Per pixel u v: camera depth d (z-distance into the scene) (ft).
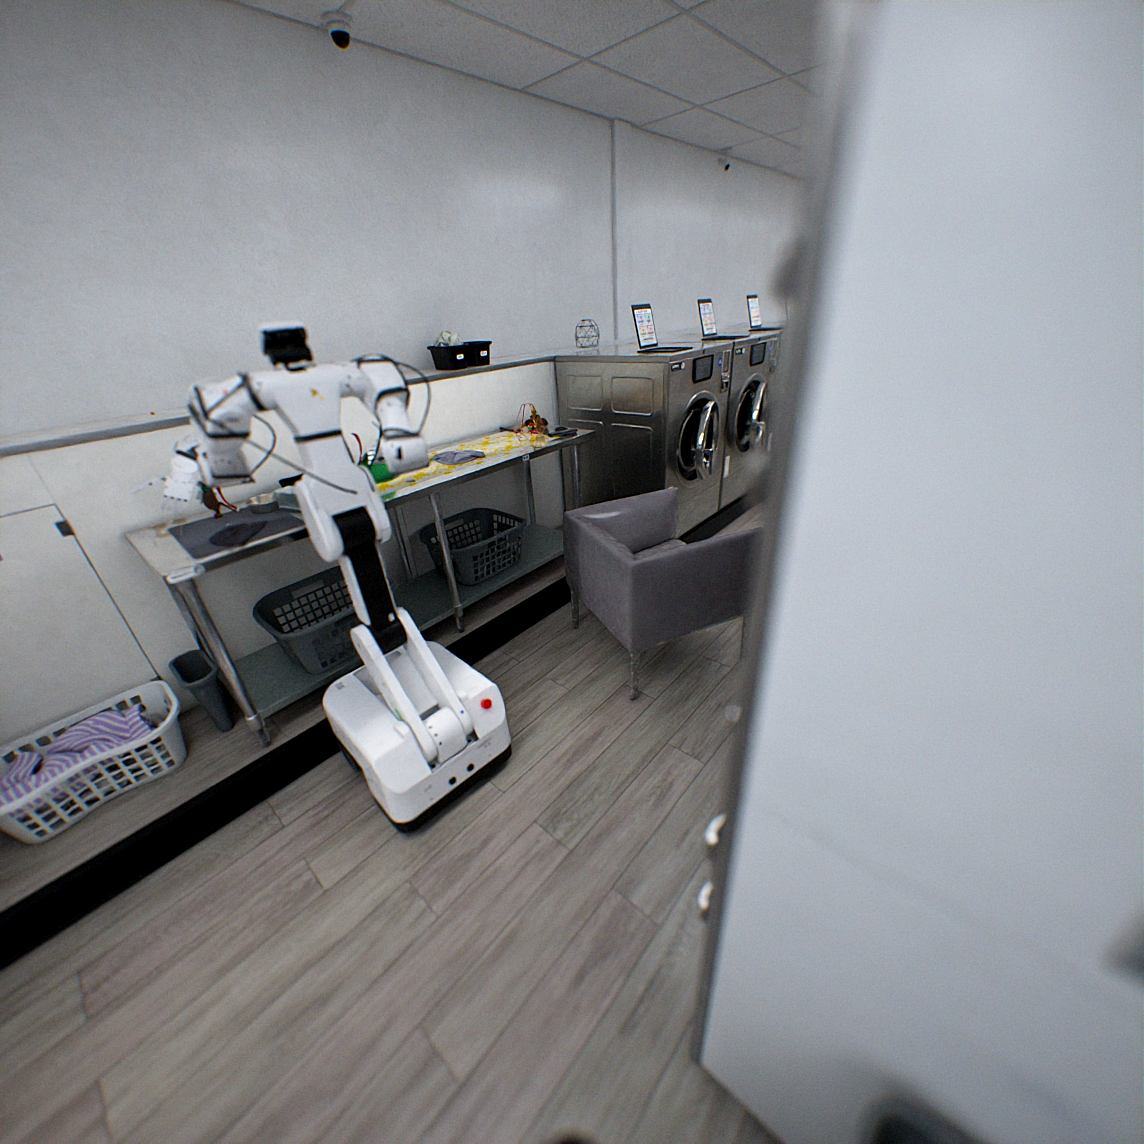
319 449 4.879
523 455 8.229
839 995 2.464
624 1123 3.667
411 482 7.238
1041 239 1.056
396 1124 3.744
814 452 1.531
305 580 7.699
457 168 9.198
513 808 6.055
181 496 5.968
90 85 5.752
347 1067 4.050
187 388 7.173
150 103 6.138
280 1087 3.971
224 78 6.564
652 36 8.033
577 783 6.308
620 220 12.523
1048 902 1.600
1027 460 1.211
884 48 1.098
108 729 6.083
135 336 6.618
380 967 4.661
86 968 4.825
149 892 5.446
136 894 5.436
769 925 2.615
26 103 5.458
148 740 5.831
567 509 12.280
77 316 6.180
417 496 6.946
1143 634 1.196
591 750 6.760
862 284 1.289
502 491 10.735
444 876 5.377
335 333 8.434
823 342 1.398
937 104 1.079
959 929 1.859
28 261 5.773
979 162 1.071
